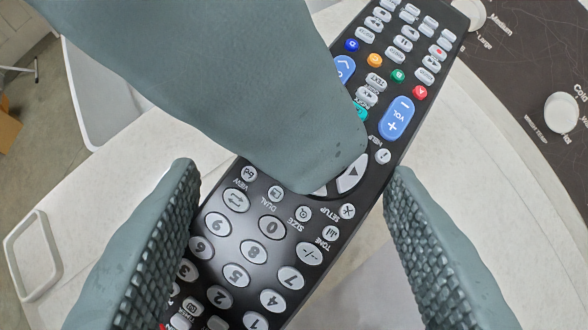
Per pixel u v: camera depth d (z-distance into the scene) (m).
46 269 0.187
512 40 0.183
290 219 0.085
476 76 0.235
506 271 0.179
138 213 0.061
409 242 0.075
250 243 0.082
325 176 0.057
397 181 0.086
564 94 0.159
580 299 0.163
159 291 0.058
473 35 0.213
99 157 0.227
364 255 0.187
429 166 0.210
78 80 0.353
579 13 0.118
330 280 0.181
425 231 0.065
